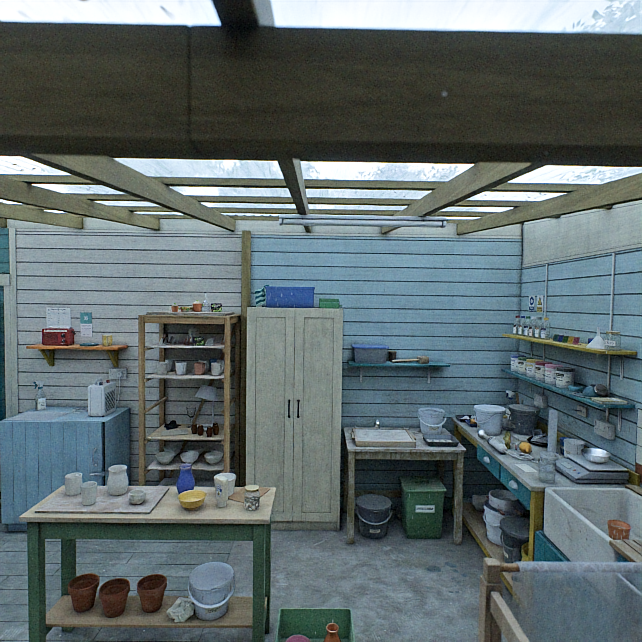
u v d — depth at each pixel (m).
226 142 0.517
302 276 3.983
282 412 3.632
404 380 4.031
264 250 3.970
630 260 2.600
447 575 3.108
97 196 2.757
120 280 3.970
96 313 3.980
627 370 2.613
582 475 2.529
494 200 2.780
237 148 0.537
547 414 3.511
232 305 3.988
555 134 0.514
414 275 3.992
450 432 4.055
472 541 3.558
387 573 3.121
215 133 0.510
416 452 3.481
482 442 3.271
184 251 3.964
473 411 4.048
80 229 3.949
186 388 4.016
